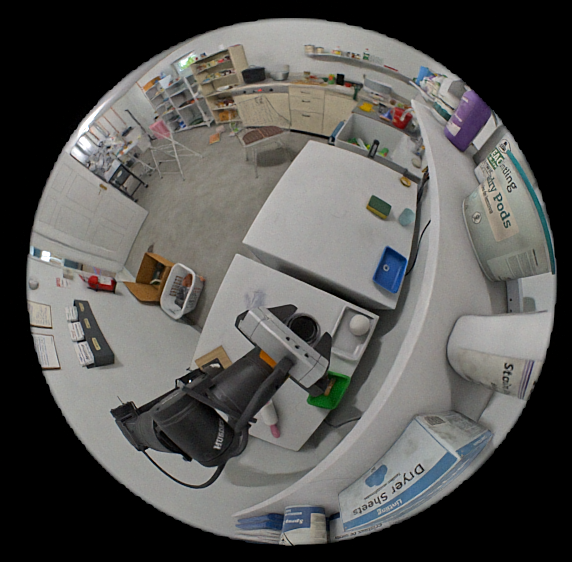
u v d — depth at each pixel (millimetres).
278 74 816
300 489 80
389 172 592
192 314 1495
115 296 849
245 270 564
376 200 538
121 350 494
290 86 933
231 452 77
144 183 1800
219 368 489
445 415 75
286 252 563
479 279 103
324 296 533
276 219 585
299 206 587
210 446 71
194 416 81
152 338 808
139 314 936
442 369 95
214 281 1526
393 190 576
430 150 134
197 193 1726
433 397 91
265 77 938
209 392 120
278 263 673
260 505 73
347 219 567
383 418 94
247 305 545
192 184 1767
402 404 95
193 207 1693
